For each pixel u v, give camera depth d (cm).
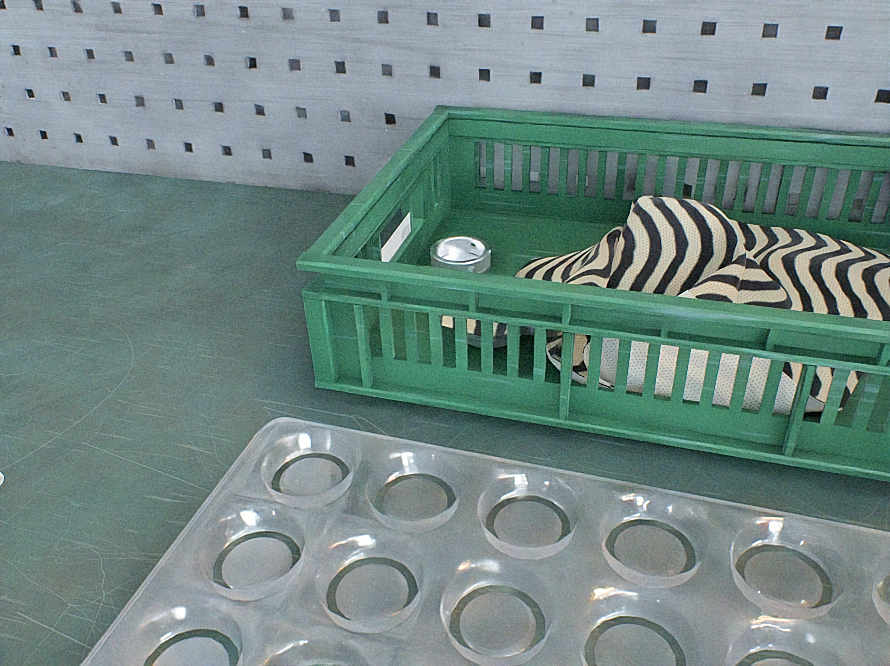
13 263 60.4
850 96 53.0
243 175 70.4
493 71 59.0
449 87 60.6
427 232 57.3
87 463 41.9
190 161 71.3
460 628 32.9
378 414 44.3
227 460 41.7
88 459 42.1
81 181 72.8
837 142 51.5
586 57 56.5
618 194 57.7
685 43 54.1
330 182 68.2
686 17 53.2
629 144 55.5
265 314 53.2
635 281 44.8
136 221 65.6
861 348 34.9
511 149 58.2
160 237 63.0
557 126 56.3
